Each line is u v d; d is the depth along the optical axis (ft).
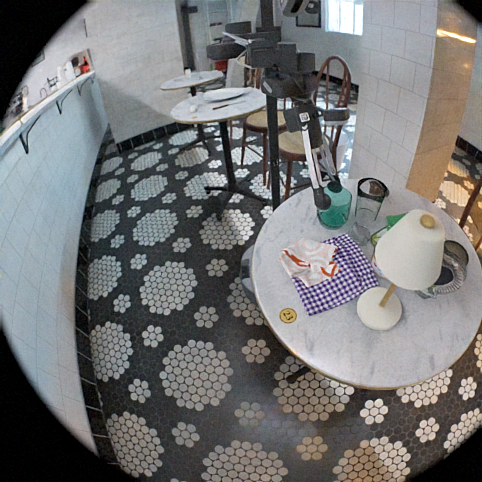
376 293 1.549
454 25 2.187
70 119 5.466
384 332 1.397
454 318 1.374
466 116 7.316
